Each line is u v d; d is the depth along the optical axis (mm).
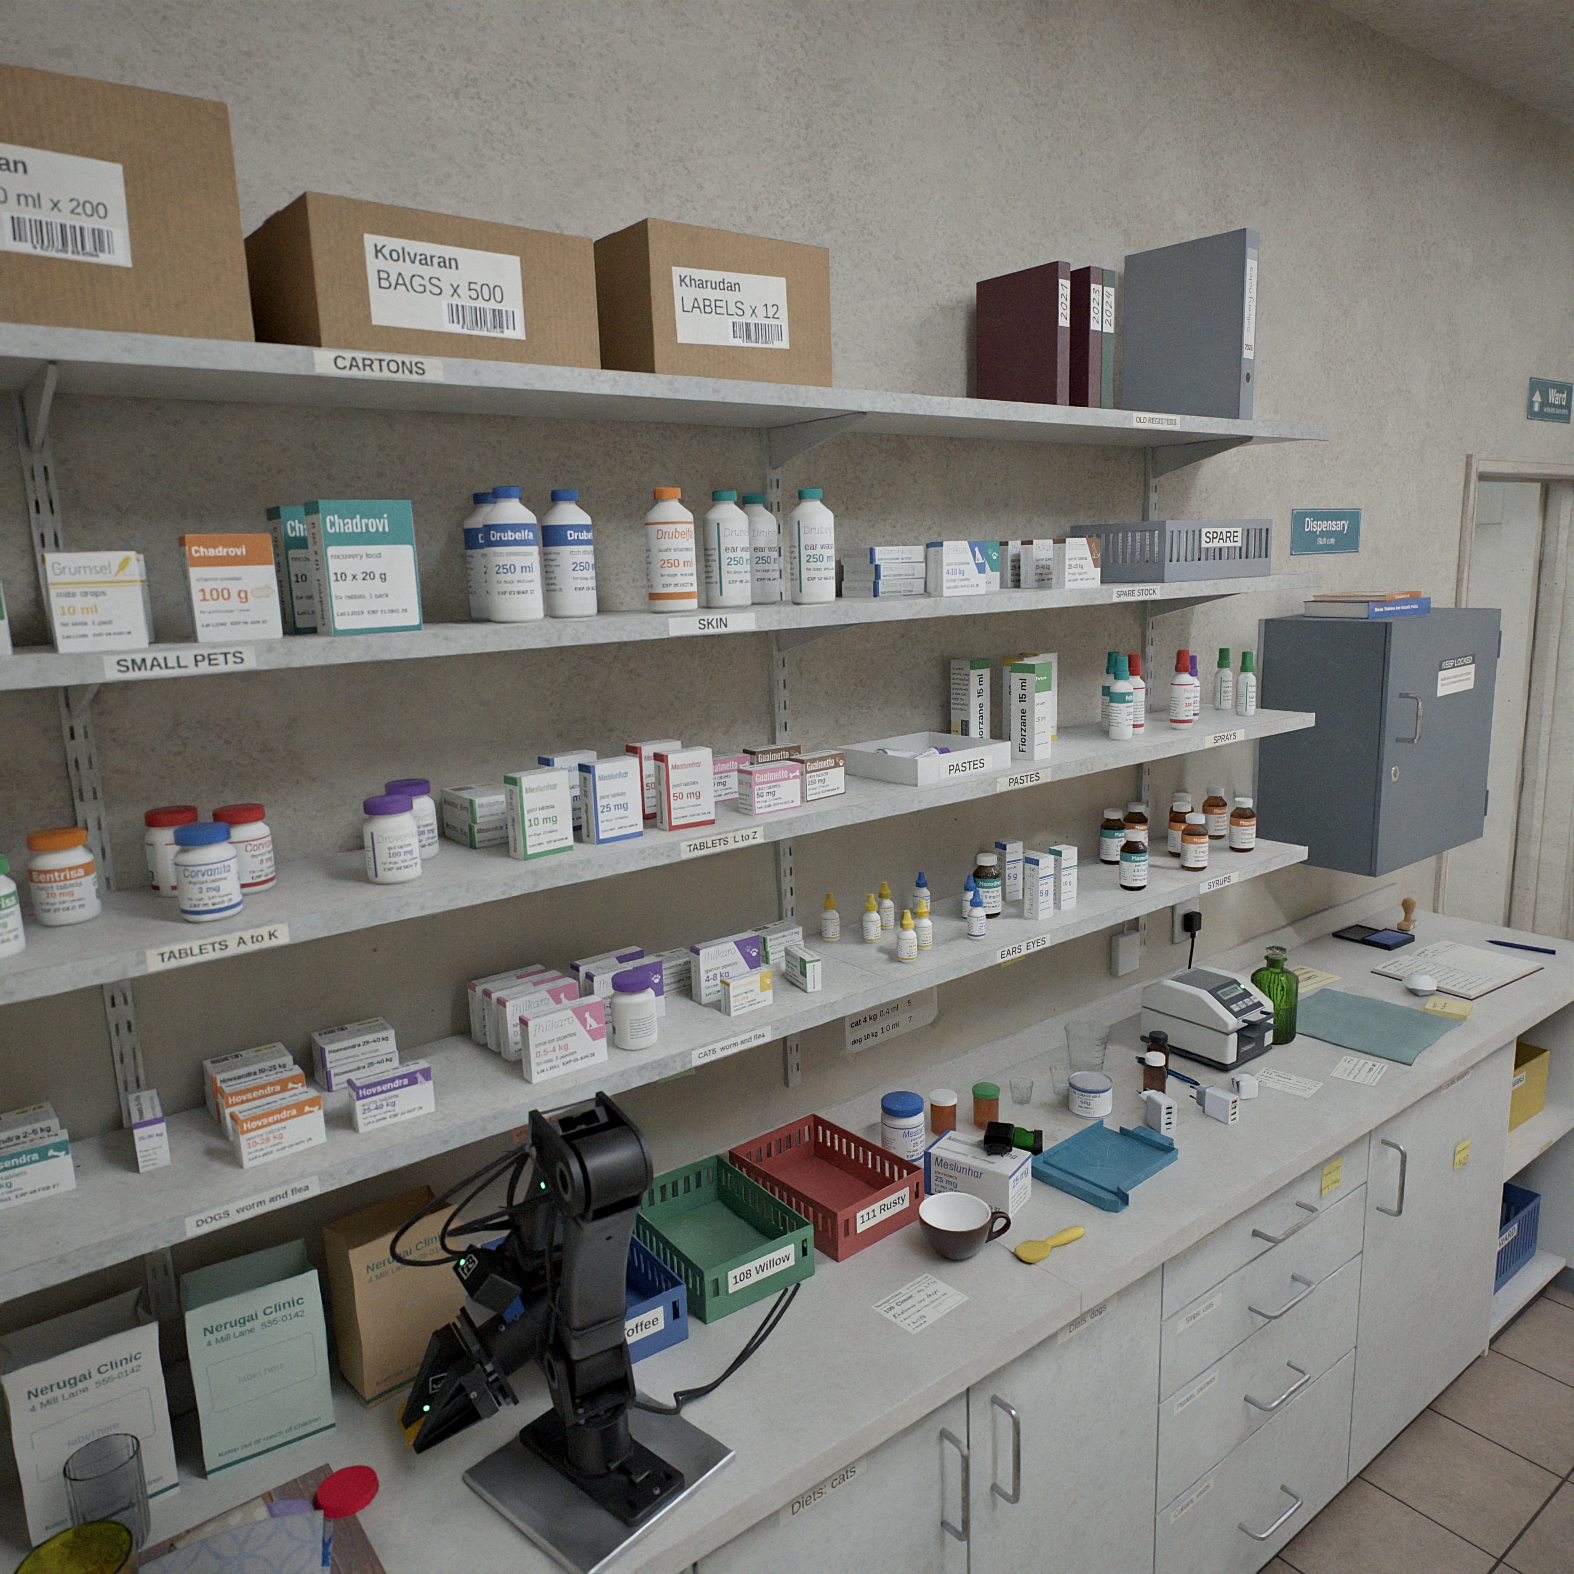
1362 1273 2089
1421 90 2632
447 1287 1392
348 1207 1444
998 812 2081
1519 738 3821
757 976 1535
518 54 1386
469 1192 1543
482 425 1419
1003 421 1676
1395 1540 2191
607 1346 1194
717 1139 1787
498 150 1387
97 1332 1228
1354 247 2548
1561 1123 2689
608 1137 1101
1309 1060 2159
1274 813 2547
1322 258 2478
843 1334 1442
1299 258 2426
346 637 1107
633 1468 1210
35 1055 1217
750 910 1768
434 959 1470
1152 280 2019
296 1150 1200
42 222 941
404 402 1286
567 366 1242
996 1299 1499
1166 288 2004
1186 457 2145
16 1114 1181
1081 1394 1592
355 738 1375
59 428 1158
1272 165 2327
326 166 1275
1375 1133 2046
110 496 1192
